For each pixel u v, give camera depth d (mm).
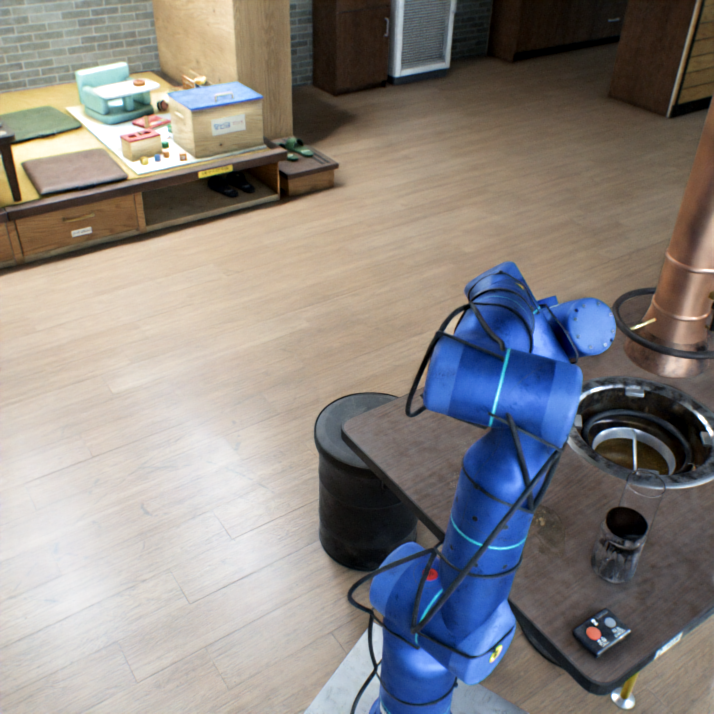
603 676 1278
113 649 2101
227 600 2238
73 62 5215
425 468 1669
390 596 1131
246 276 3766
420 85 6397
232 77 4613
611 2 7302
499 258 3973
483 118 5755
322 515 2328
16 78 5065
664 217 4418
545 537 1518
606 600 1401
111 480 2621
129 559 2351
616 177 4885
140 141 4050
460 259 3955
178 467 2679
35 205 3670
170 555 2367
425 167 4949
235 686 2022
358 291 3673
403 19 6163
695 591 1421
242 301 3577
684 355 1518
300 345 3297
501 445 939
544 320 1283
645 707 2000
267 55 4607
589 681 1272
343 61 5954
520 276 1277
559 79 6629
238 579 2299
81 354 3208
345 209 4411
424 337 3367
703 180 1408
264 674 2051
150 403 2958
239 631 2156
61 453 2723
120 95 4406
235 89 4239
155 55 5504
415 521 2340
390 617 1142
